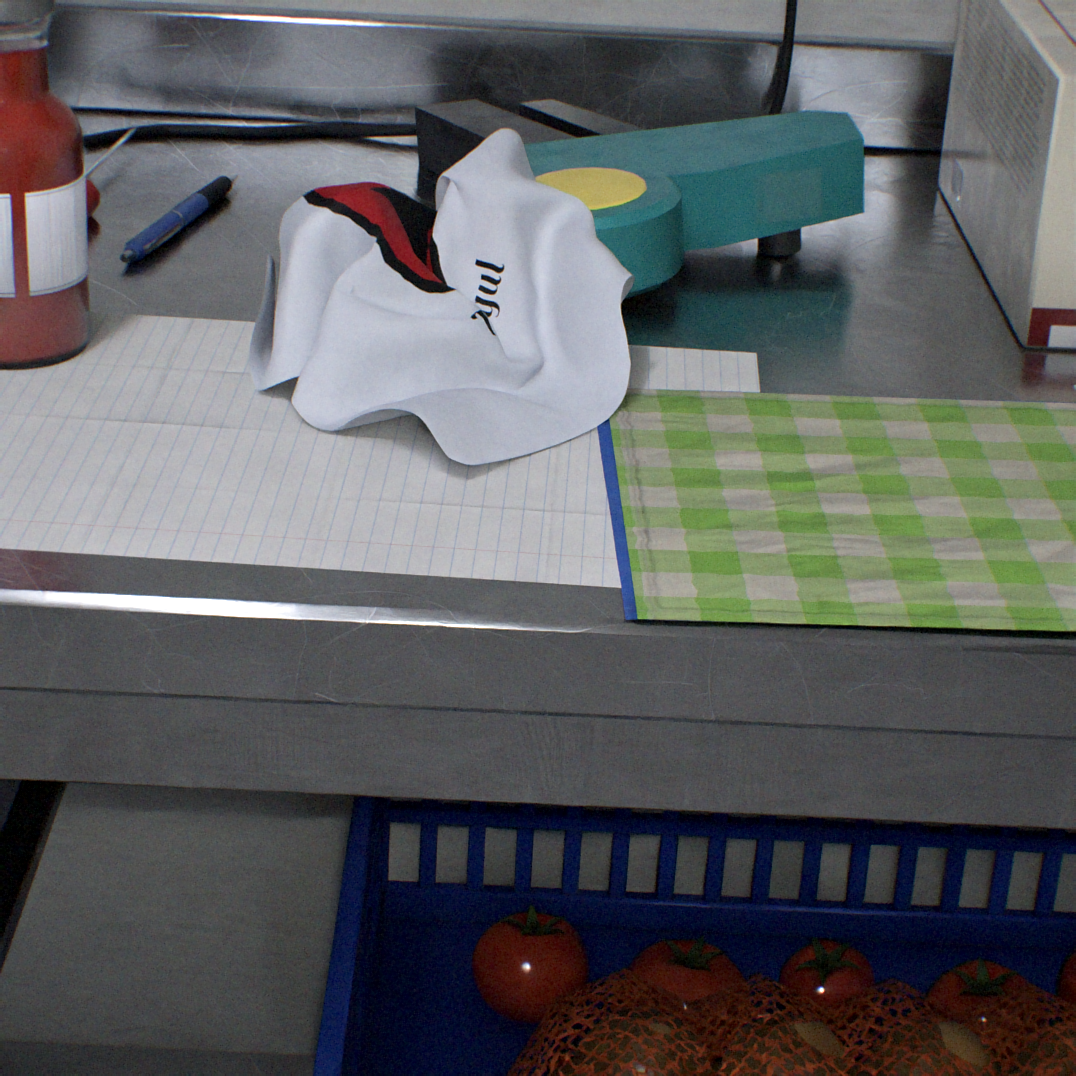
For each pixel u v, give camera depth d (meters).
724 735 0.893
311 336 1.007
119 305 1.100
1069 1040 1.187
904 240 1.236
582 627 0.850
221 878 1.622
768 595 0.867
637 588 0.867
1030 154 1.102
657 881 1.469
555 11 1.368
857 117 1.364
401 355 1.000
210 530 0.897
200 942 1.645
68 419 0.982
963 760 0.897
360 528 0.905
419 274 1.013
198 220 1.210
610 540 0.906
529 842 1.454
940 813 0.907
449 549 0.893
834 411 1.023
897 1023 1.409
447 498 0.932
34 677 0.859
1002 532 0.924
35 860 1.012
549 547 0.898
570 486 0.947
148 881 1.624
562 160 1.185
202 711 0.891
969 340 1.112
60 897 1.630
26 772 0.903
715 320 1.120
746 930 1.477
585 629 0.850
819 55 1.349
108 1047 1.644
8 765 0.902
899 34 1.372
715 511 0.928
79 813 1.601
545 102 1.299
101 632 0.851
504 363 1.015
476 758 0.898
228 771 0.902
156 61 1.354
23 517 0.900
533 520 0.918
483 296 1.042
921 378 1.068
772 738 0.893
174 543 0.886
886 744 0.894
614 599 0.864
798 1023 1.194
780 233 1.195
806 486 0.953
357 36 1.347
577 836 1.452
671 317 1.120
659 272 1.123
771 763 0.898
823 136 1.195
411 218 1.051
